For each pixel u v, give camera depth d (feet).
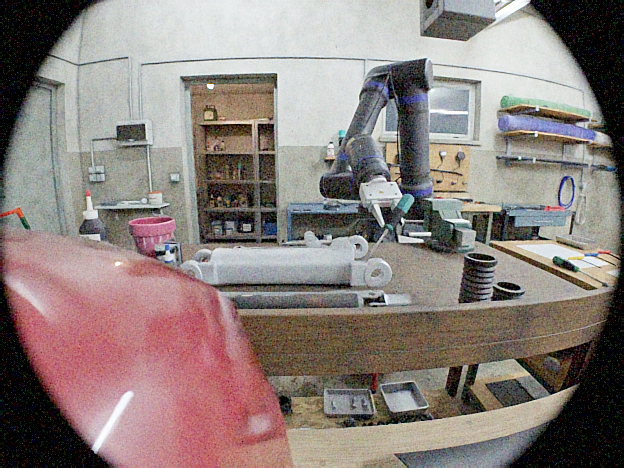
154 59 7.453
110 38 7.230
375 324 1.324
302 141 8.113
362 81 7.821
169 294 0.339
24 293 0.190
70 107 7.283
